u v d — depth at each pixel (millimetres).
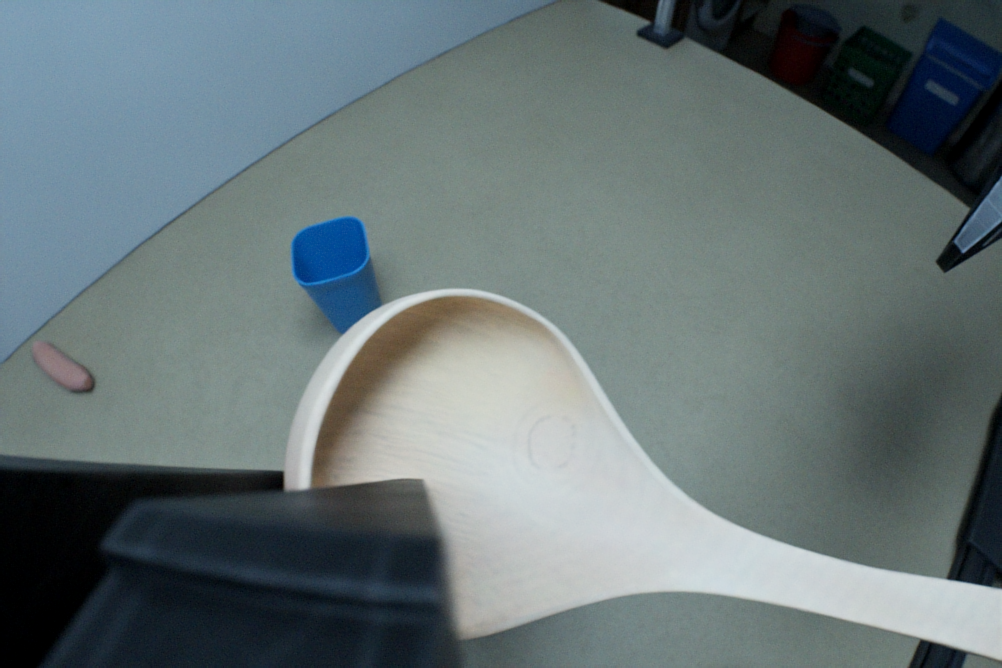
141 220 510
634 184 573
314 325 471
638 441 417
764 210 559
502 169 582
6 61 301
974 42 1486
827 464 404
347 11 555
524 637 338
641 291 496
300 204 554
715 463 407
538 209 549
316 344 461
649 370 452
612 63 713
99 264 493
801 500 388
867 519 377
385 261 511
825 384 444
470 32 733
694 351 462
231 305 482
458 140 609
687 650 331
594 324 475
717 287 500
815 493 391
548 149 602
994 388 440
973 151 1693
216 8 431
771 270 513
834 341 469
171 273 504
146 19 383
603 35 760
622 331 472
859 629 330
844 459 406
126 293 490
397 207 550
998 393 436
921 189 600
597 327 474
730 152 612
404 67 685
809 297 496
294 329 469
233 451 404
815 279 509
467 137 612
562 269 508
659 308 486
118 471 56
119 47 378
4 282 403
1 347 431
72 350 451
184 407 423
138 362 446
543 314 480
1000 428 381
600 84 680
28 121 346
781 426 423
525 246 522
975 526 333
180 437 408
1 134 331
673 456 411
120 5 355
